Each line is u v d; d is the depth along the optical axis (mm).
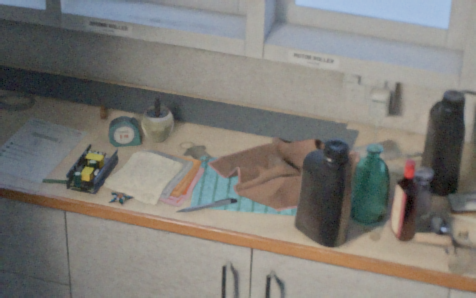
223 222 2512
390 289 2450
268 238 2467
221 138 2752
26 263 2762
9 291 2834
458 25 2533
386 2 2571
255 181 2551
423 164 2597
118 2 2767
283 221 2509
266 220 2513
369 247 2434
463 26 2530
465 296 2395
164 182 2578
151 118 2709
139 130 2786
